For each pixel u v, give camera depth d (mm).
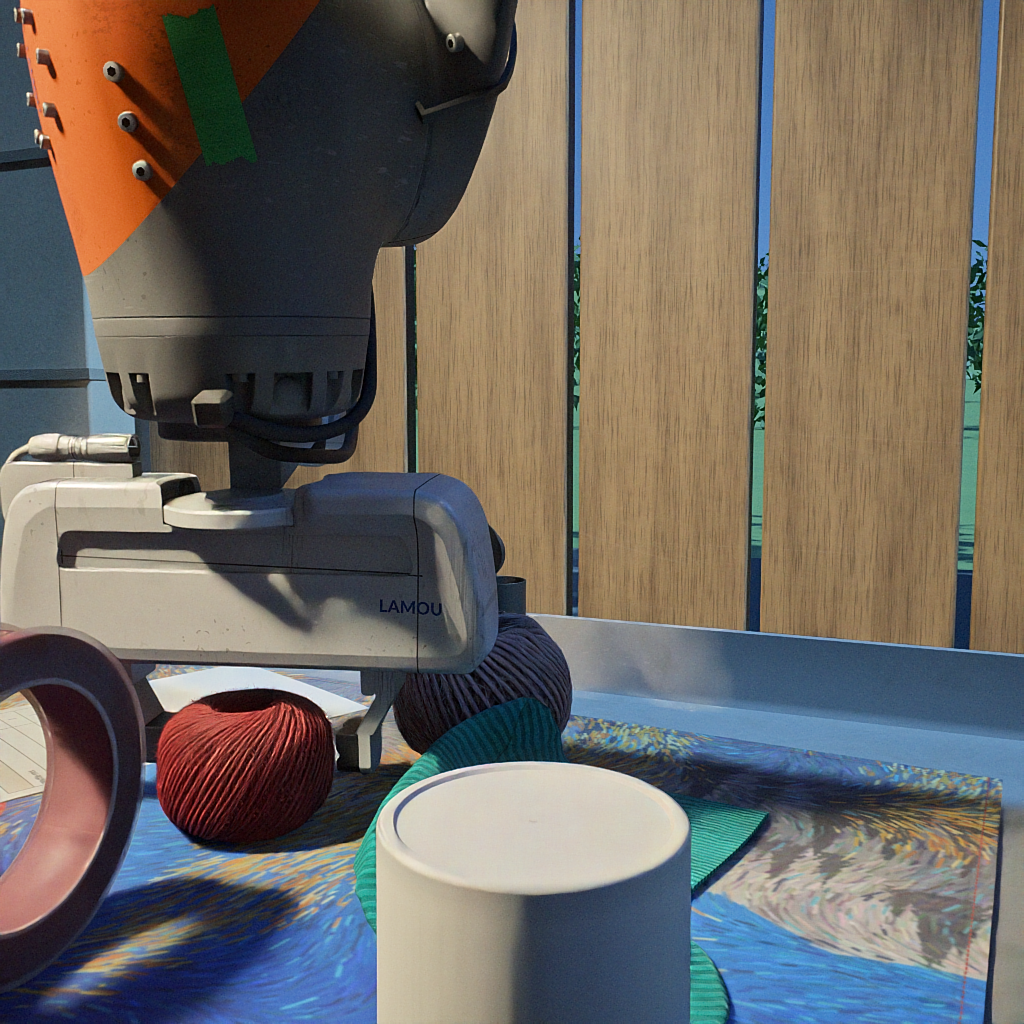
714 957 315
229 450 419
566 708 475
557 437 817
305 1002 291
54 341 945
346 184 356
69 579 405
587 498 812
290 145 338
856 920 337
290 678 629
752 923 335
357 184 361
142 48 320
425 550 383
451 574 381
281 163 339
